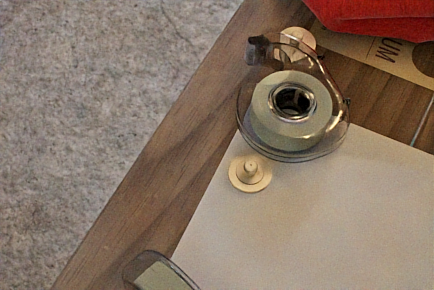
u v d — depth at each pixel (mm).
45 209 1553
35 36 1751
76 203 1562
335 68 675
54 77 1701
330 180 618
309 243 592
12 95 1675
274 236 594
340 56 681
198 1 1815
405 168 626
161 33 1768
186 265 580
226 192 610
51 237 1526
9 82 1691
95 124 1650
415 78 672
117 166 1605
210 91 659
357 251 590
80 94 1683
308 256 587
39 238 1524
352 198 611
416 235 598
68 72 1709
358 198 612
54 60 1722
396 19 675
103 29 1767
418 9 659
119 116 1661
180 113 647
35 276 1486
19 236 1524
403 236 598
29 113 1656
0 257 1501
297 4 706
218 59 674
